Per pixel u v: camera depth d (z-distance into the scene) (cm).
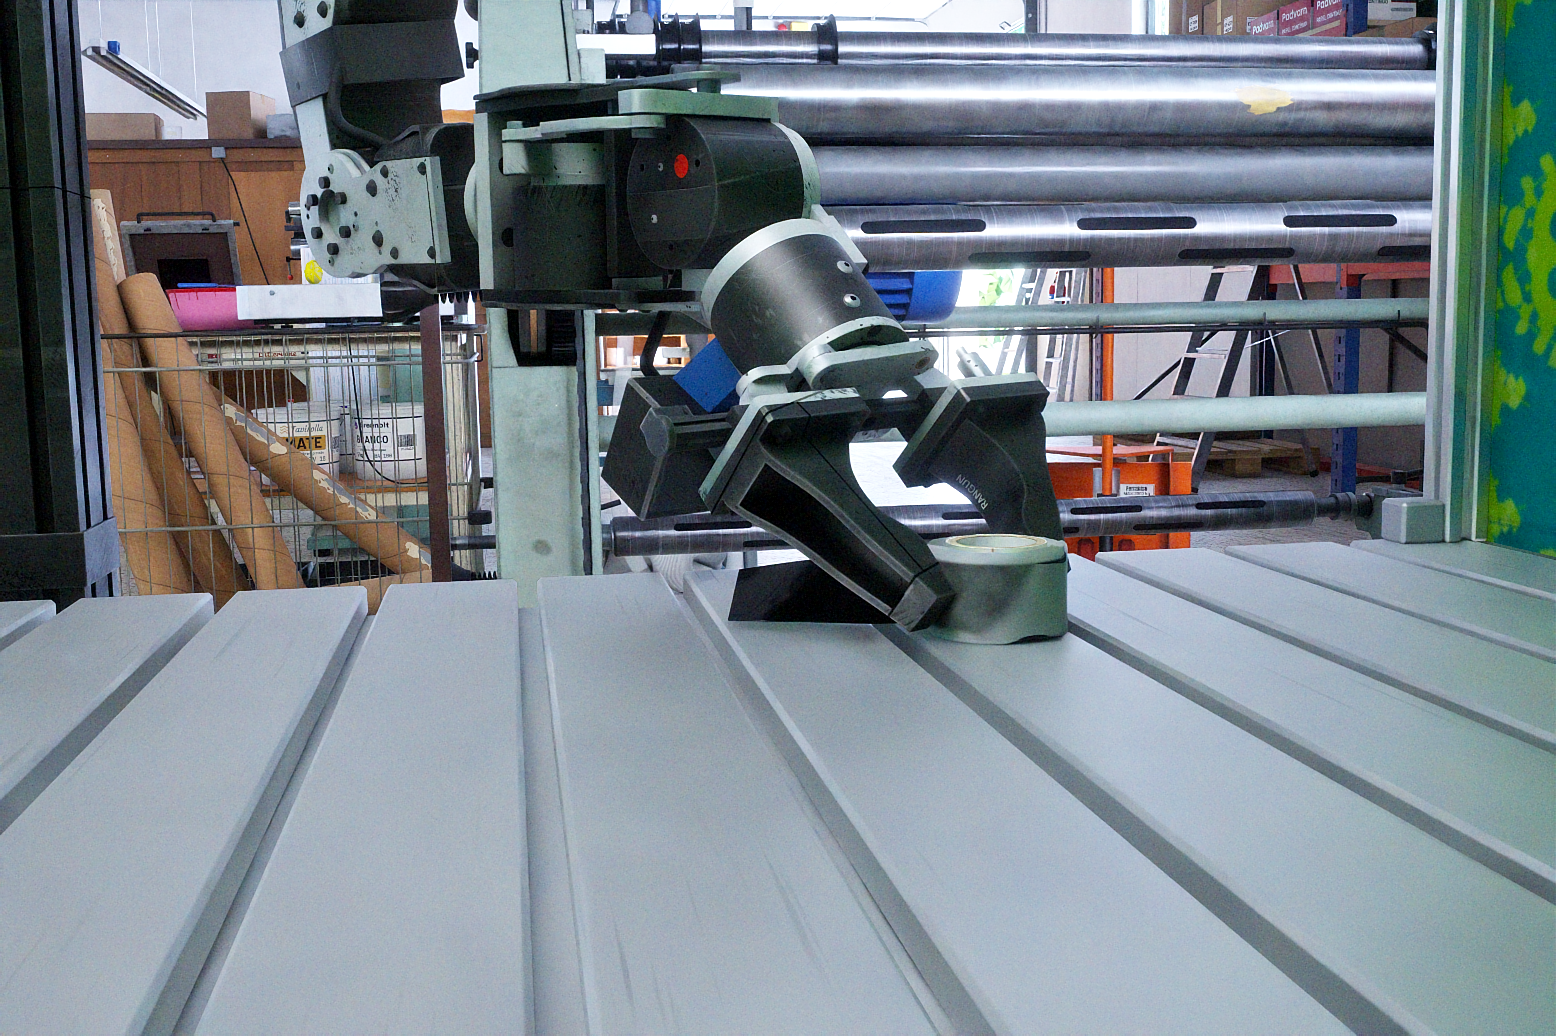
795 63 230.9
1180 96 212.1
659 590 59.4
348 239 71.7
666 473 59.1
